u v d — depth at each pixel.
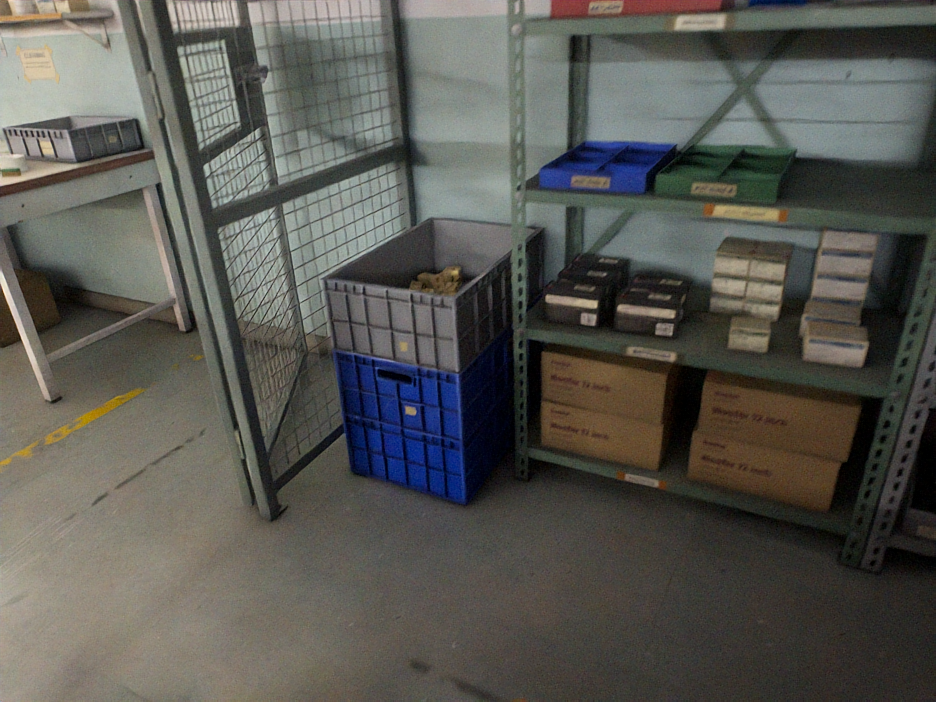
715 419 1.673
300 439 2.256
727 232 1.878
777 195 1.420
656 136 1.853
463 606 1.597
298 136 2.394
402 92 2.113
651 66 1.784
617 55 1.810
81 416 2.456
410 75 2.102
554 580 1.655
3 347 3.016
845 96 1.621
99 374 2.745
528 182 1.673
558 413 1.882
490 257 2.203
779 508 1.670
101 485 2.083
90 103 2.795
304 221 2.550
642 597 1.596
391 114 2.143
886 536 1.573
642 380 1.718
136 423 2.395
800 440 1.603
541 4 1.841
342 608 1.609
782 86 1.670
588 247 2.082
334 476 2.068
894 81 1.567
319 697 1.403
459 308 1.648
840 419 1.541
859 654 1.432
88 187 2.510
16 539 1.881
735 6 1.643
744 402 1.622
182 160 1.448
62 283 3.451
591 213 2.031
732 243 1.778
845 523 1.612
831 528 1.629
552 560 1.715
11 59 2.897
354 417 1.955
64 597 1.682
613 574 1.663
